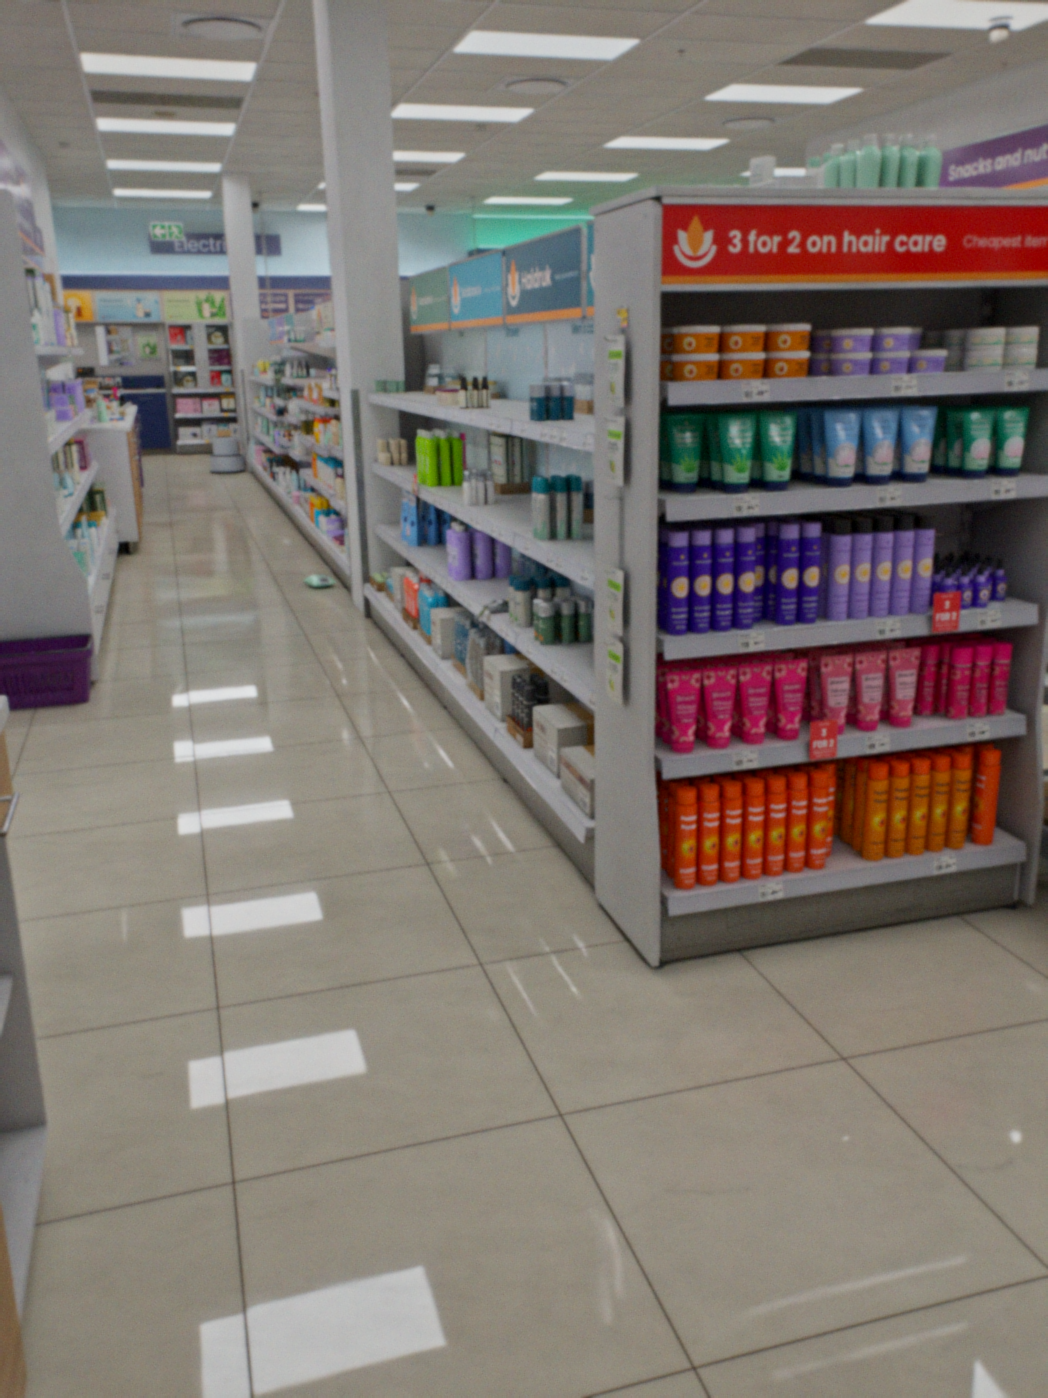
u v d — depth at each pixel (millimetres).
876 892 2896
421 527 5777
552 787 3388
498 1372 1699
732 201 2354
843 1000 2626
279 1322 1794
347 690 5094
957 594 2744
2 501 4944
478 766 4134
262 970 2800
